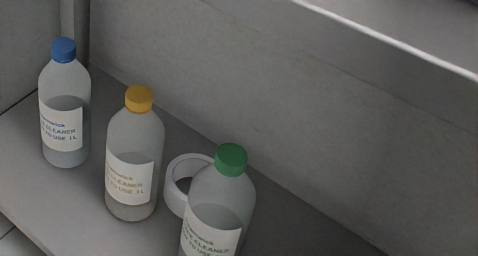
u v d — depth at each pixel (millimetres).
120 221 975
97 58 1289
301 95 939
